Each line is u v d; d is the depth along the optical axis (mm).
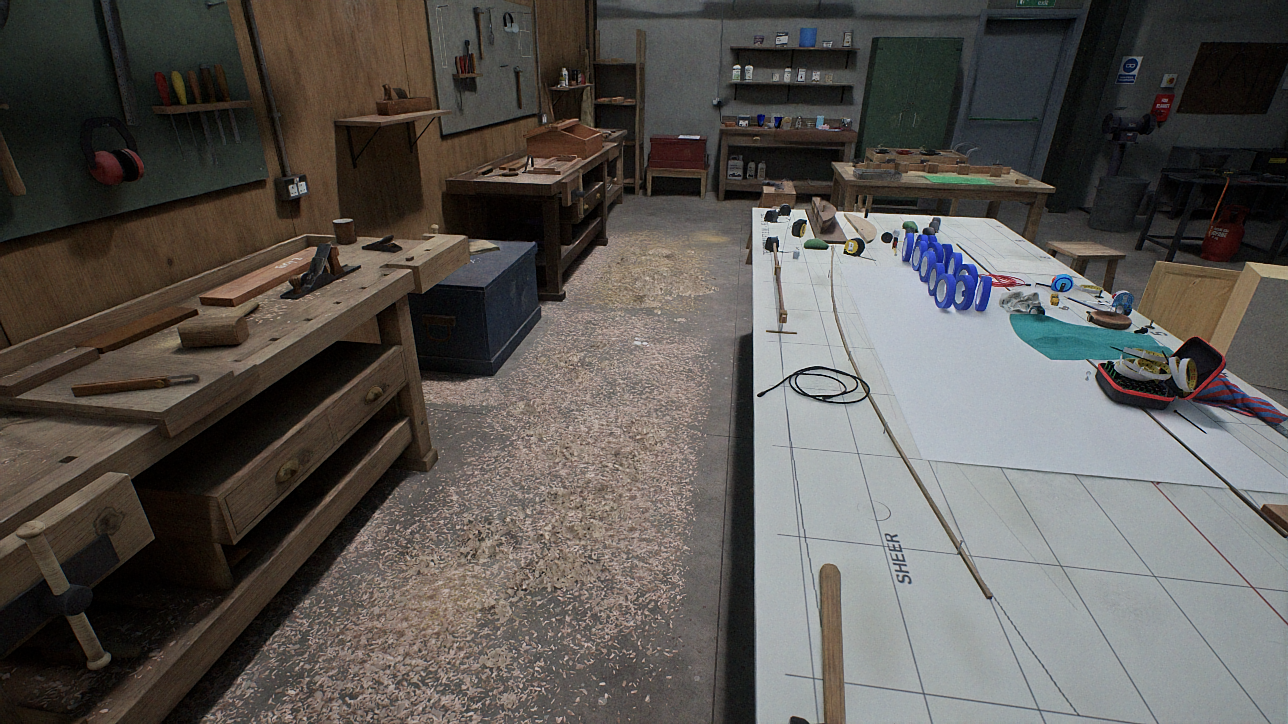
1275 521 1214
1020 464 1373
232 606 1677
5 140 1677
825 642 923
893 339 1984
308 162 2871
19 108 1704
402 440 2499
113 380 1412
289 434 1831
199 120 2262
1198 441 1469
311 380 2136
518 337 3819
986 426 1515
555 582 2103
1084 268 3978
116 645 1533
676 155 7810
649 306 4465
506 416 3080
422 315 3353
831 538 1155
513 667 1815
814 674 899
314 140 2900
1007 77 7518
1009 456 1401
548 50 6125
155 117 2094
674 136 7892
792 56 7522
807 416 1551
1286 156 6882
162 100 2114
